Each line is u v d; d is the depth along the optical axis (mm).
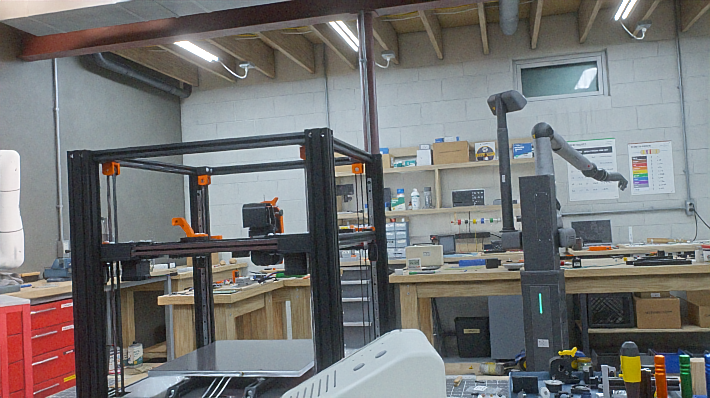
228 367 1207
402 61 5912
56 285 3669
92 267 1176
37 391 3382
